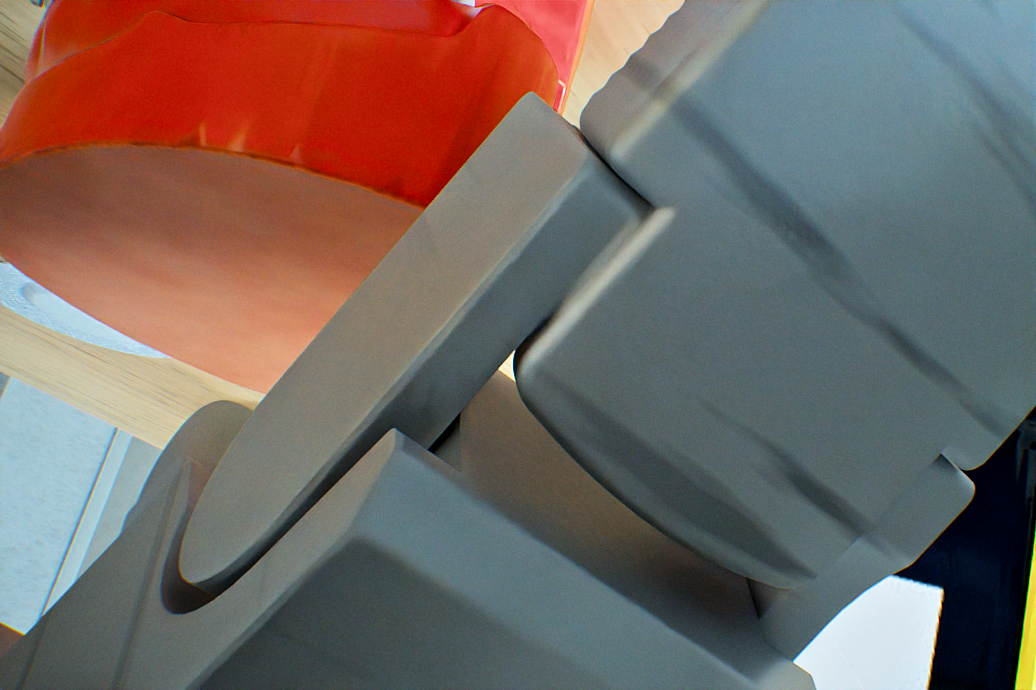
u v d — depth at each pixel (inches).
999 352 2.40
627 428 2.24
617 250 2.17
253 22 4.37
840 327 2.26
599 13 6.86
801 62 2.12
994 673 6.84
